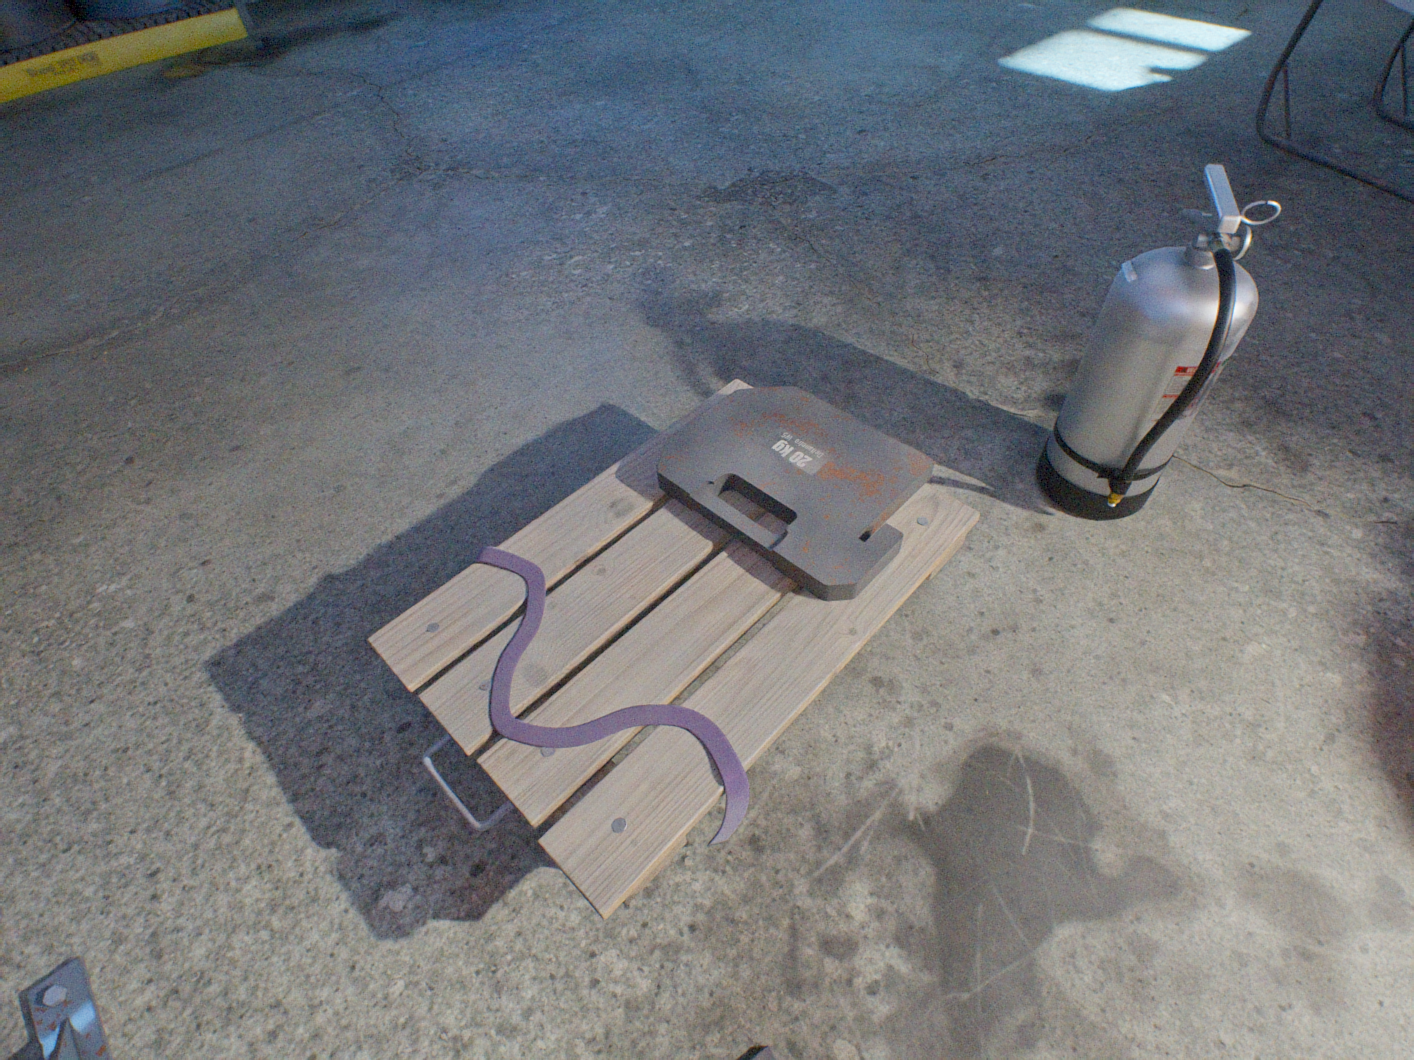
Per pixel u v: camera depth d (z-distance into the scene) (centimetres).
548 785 76.0
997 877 82.1
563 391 145.7
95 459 139.0
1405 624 101.1
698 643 86.9
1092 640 102.1
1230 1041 70.7
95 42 309.5
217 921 82.6
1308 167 198.7
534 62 293.1
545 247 186.4
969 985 75.2
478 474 130.8
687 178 210.3
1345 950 75.3
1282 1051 69.9
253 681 104.0
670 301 166.1
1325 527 113.5
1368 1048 69.5
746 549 96.2
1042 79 253.4
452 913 82.3
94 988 78.5
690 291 168.6
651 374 148.0
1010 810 87.0
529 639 88.1
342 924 81.9
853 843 85.4
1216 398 135.4
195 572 118.4
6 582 118.9
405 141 241.8
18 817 91.9
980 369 144.3
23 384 157.4
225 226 205.3
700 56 287.5
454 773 93.5
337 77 293.9
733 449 104.0
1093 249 173.6
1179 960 75.6
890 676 100.0
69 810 92.2
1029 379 141.5
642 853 71.0
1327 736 91.0
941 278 167.6
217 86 294.9
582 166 219.9
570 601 91.9
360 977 78.3
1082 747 91.8
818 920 80.1
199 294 179.9
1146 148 211.2
